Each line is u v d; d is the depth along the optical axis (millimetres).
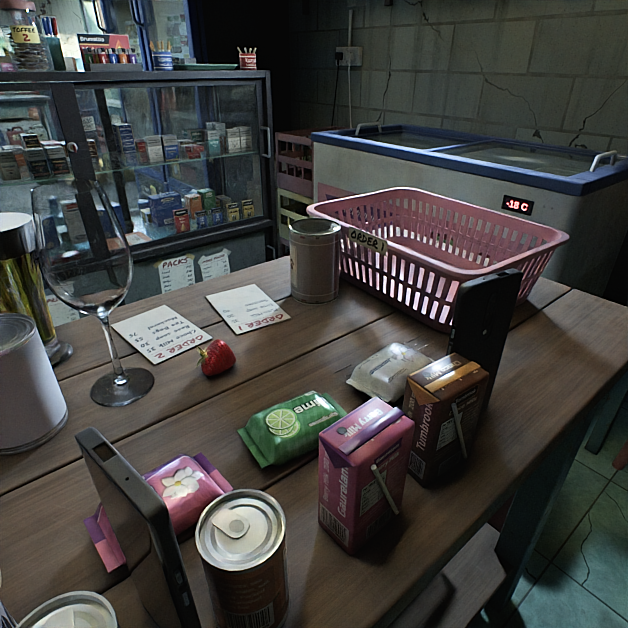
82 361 540
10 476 388
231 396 487
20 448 411
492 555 938
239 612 256
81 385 500
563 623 989
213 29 2191
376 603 300
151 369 527
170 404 474
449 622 823
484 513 367
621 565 1105
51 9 9159
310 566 322
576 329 616
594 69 1459
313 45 2416
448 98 1902
